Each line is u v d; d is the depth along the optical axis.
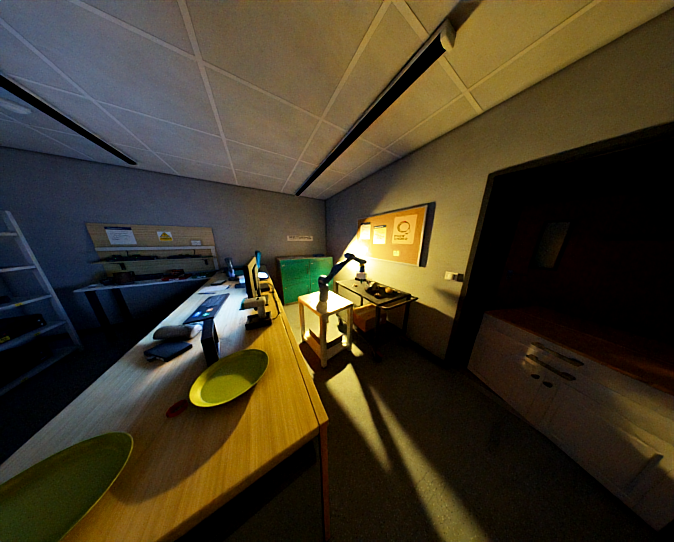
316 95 0.811
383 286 1.610
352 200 2.172
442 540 0.557
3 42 0.600
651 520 0.583
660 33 0.516
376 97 0.819
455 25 0.543
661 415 0.562
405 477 0.704
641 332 1.233
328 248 3.101
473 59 0.645
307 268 2.529
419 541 0.555
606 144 0.612
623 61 0.570
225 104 0.869
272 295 1.188
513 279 1.745
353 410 0.980
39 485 0.266
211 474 0.282
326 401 1.033
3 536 0.220
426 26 0.546
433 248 1.268
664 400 0.556
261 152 1.345
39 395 1.059
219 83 0.752
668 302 1.138
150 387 0.446
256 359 0.548
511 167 0.837
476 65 0.667
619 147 0.613
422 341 1.473
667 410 0.552
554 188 1.553
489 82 0.738
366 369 1.292
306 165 1.574
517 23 0.537
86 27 0.556
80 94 0.815
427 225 1.287
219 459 0.301
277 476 0.299
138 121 1.000
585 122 0.647
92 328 1.752
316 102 0.852
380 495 0.654
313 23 0.541
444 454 0.781
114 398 0.415
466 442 0.828
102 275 1.710
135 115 0.951
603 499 0.648
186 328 0.658
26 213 1.399
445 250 1.190
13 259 1.415
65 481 0.270
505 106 0.832
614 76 0.587
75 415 0.374
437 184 1.179
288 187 2.241
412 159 1.327
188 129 1.069
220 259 2.256
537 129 0.753
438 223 1.209
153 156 1.424
